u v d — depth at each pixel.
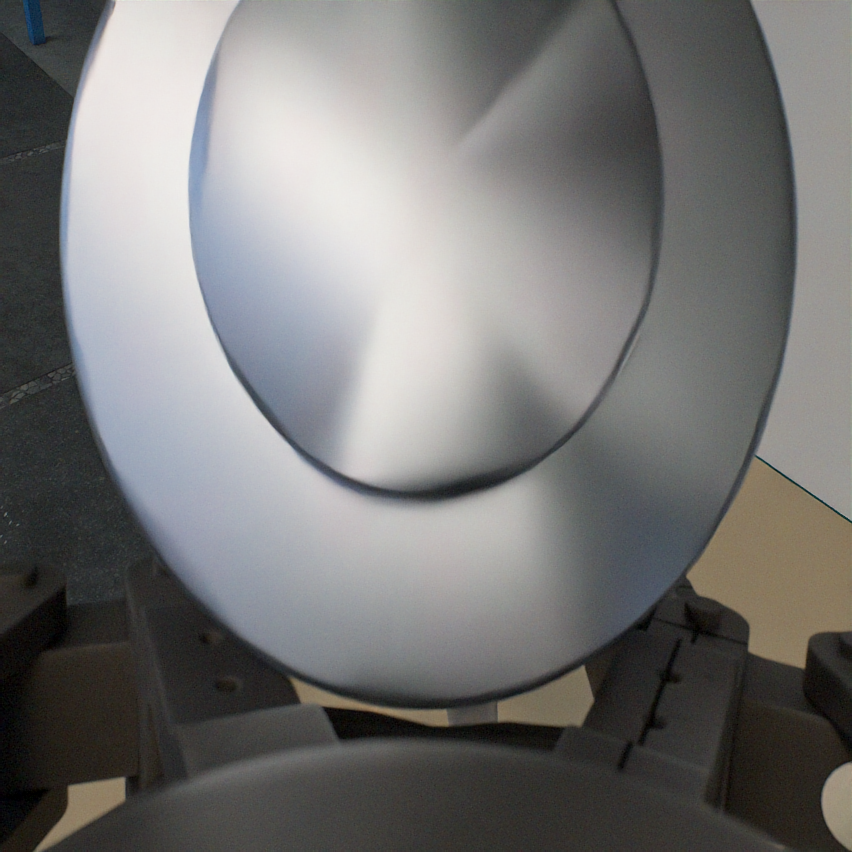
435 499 0.080
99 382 0.087
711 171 0.089
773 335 0.088
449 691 0.085
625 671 0.096
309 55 0.082
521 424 0.079
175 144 0.089
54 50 3.801
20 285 2.633
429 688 0.085
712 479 0.086
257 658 0.092
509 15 0.082
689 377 0.087
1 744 0.114
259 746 0.074
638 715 0.089
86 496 2.079
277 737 0.075
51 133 3.293
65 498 2.071
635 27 0.090
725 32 0.090
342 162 0.081
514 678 0.085
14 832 0.111
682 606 0.127
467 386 0.080
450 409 0.079
